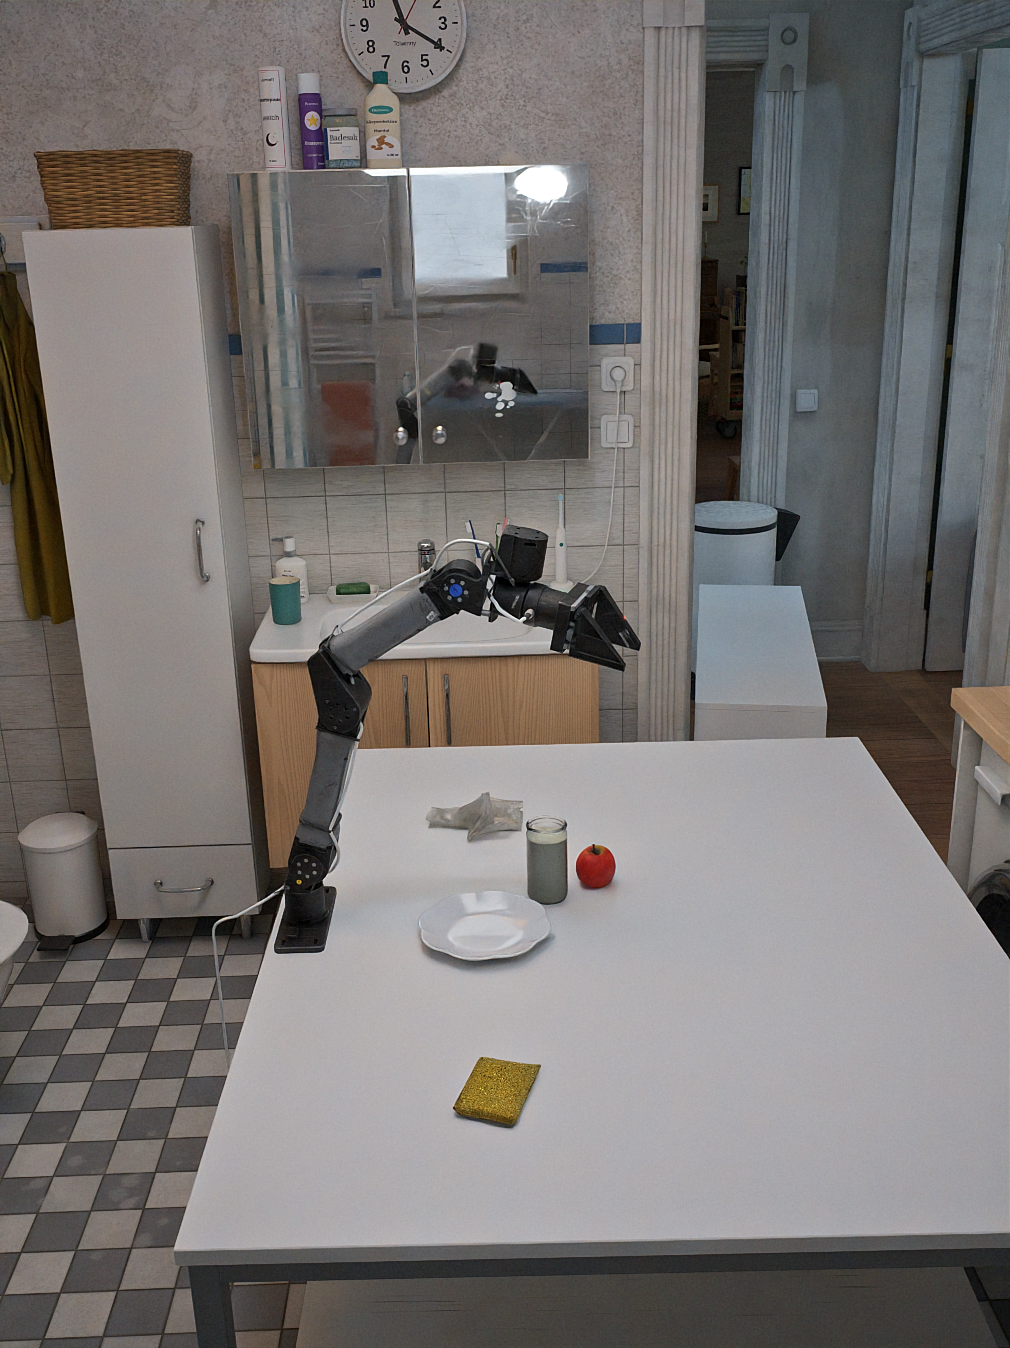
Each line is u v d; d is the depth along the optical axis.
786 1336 1.896
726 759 2.616
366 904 2.107
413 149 3.044
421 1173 1.516
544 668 2.985
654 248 3.110
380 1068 1.703
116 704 3.131
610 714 3.519
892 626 5.146
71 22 2.937
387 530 3.335
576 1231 1.424
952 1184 1.477
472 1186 1.494
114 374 2.874
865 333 4.923
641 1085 1.657
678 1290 1.982
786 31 4.546
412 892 2.140
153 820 3.235
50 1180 2.577
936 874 2.152
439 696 3.001
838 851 2.236
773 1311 1.940
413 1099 1.642
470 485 3.302
